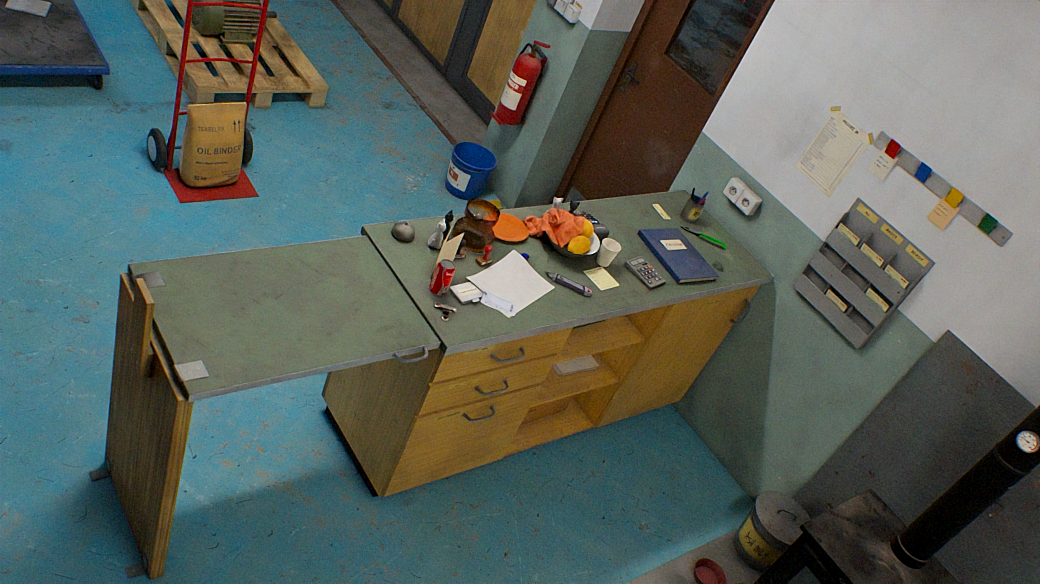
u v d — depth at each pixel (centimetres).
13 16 469.8
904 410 345.1
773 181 379.7
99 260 385.6
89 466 312.0
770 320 391.8
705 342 399.2
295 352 256.7
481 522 352.5
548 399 358.9
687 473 413.6
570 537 362.2
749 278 374.5
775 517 373.0
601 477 392.9
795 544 308.2
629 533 374.6
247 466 334.4
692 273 356.8
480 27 583.0
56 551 285.9
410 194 504.4
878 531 312.9
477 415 327.3
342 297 280.8
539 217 353.3
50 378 333.1
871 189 345.2
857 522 312.6
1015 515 317.5
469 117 595.2
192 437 335.5
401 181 511.0
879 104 337.4
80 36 477.5
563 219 340.1
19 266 367.8
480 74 591.6
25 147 422.8
